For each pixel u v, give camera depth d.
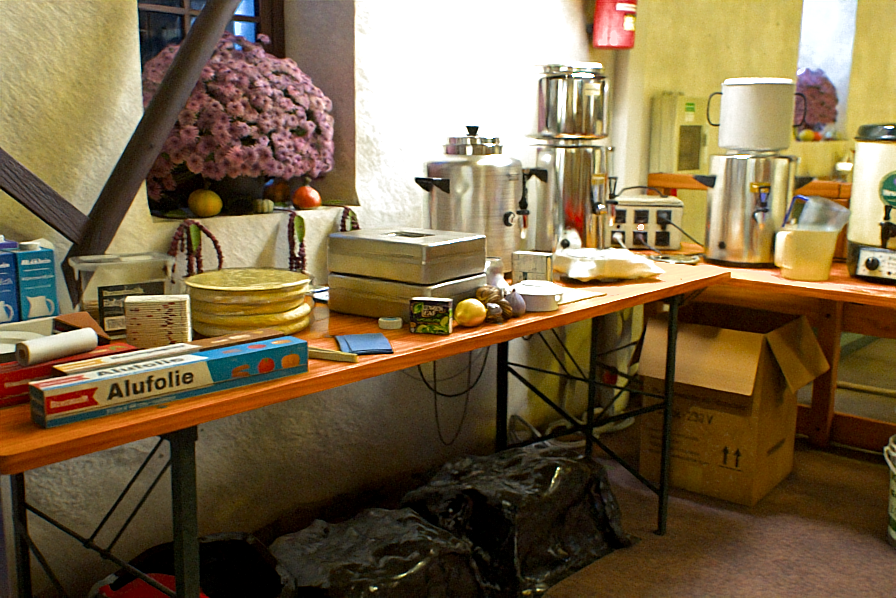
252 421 2.569
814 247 2.801
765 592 2.446
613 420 2.860
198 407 1.430
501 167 2.538
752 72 4.662
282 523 2.702
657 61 3.942
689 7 4.085
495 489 2.447
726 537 2.770
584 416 3.760
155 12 2.529
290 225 2.527
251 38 2.937
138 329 1.693
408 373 3.025
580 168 2.828
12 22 1.949
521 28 3.229
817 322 3.557
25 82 1.986
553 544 2.521
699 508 2.977
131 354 1.519
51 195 1.956
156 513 2.381
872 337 5.299
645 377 3.159
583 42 3.516
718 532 2.803
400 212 2.896
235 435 2.532
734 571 2.559
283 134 2.427
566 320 2.172
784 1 4.829
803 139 5.381
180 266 2.330
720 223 3.096
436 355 1.837
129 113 2.184
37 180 1.924
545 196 2.856
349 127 2.750
